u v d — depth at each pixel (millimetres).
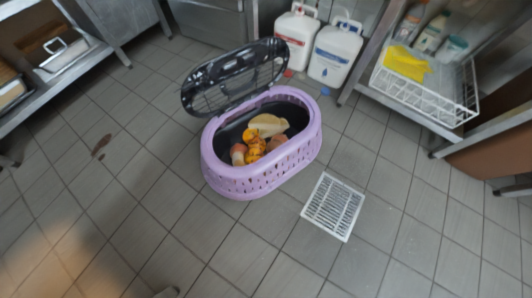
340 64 827
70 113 909
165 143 816
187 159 780
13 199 672
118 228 640
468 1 501
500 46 696
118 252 600
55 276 545
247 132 766
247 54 438
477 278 548
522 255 574
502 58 721
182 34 1146
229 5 750
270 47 467
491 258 576
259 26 954
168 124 864
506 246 593
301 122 798
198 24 966
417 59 762
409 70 759
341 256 607
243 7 763
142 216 664
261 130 763
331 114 893
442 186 719
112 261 583
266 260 605
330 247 623
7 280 526
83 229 629
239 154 669
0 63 712
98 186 714
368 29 1028
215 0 764
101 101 946
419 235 629
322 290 557
